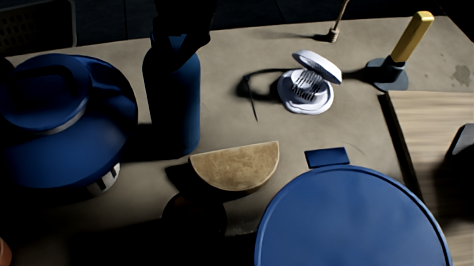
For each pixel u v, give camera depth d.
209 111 0.606
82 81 0.370
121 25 1.941
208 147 0.570
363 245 0.337
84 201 0.504
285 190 0.359
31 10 1.645
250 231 0.505
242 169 0.523
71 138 0.359
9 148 0.349
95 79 0.399
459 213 0.532
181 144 0.519
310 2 2.196
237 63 0.668
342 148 0.393
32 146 0.350
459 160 0.574
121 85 0.418
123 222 0.494
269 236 0.334
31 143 0.350
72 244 0.470
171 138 0.502
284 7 2.144
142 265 0.466
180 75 0.402
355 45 0.727
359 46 0.726
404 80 0.684
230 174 0.518
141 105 0.600
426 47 0.750
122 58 0.650
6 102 0.348
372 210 0.357
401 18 0.793
